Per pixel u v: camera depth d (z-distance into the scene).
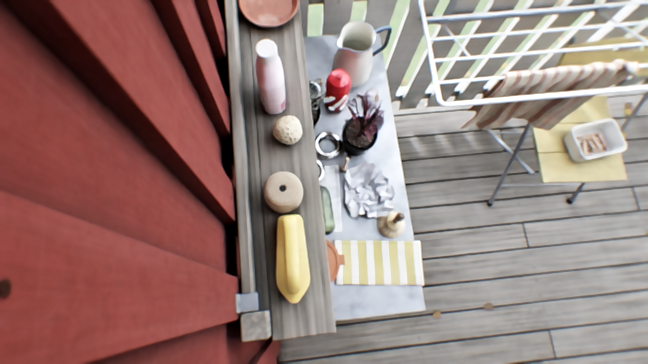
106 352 0.244
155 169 0.436
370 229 1.312
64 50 0.259
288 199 0.835
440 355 2.032
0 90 0.209
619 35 1.820
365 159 1.373
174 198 0.497
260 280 0.860
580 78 1.354
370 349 2.024
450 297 2.107
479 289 2.124
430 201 2.235
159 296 0.342
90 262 0.234
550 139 1.863
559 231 2.223
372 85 1.446
